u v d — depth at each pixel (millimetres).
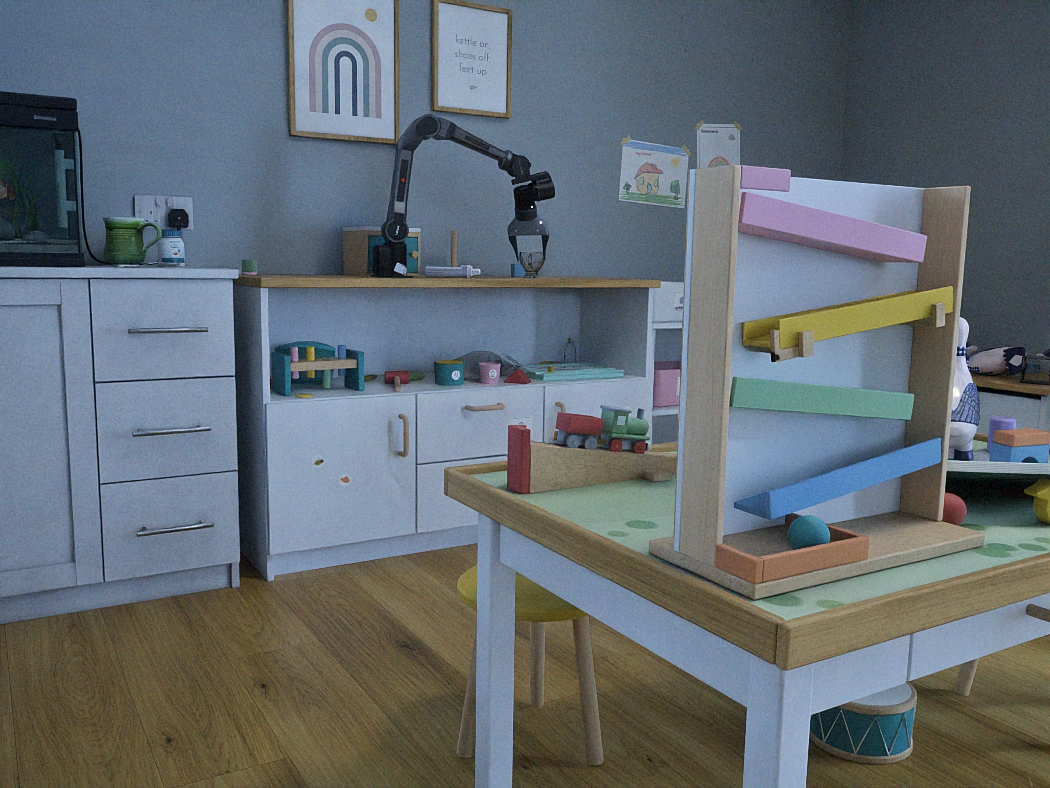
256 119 2538
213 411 2163
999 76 3143
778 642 786
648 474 1334
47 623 2030
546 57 2975
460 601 2203
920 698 1750
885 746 1511
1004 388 2685
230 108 2499
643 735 1596
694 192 902
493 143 2918
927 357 1085
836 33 3620
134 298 2042
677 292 3004
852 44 3651
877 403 1002
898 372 1097
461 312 2906
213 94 2472
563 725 1625
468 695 1503
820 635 798
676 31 3224
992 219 3194
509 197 2973
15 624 2022
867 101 3606
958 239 1042
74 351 1995
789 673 840
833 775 1481
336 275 2580
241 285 2364
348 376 2502
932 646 970
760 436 993
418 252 2595
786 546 968
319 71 2593
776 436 1005
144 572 2131
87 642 1935
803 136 3603
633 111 3176
